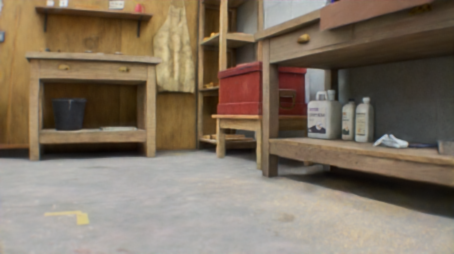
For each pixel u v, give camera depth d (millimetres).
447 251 875
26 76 2836
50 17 2920
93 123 3164
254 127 2425
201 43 3563
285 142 1929
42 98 2825
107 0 3184
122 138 2805
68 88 3037
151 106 2911
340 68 2253
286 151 1936
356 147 1535
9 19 2726
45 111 2935
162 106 3503
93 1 3117
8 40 2734
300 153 1824
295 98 2521
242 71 2549
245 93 2542
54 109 2648
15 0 2742
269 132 2081
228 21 3842
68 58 2524
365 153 1421
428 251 888
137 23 3346
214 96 3784
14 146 2551
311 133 2150
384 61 1902
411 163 1231
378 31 1349
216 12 3767
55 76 2514
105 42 3197
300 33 1801
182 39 3518
